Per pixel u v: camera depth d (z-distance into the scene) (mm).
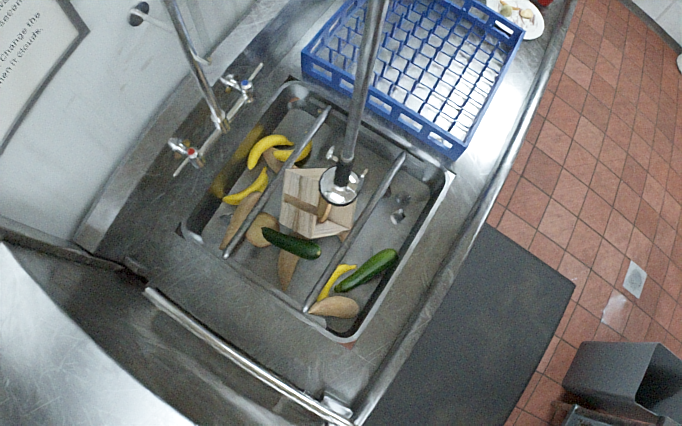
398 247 1218
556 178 2084
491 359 1840
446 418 1764
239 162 1186
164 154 890
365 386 985
